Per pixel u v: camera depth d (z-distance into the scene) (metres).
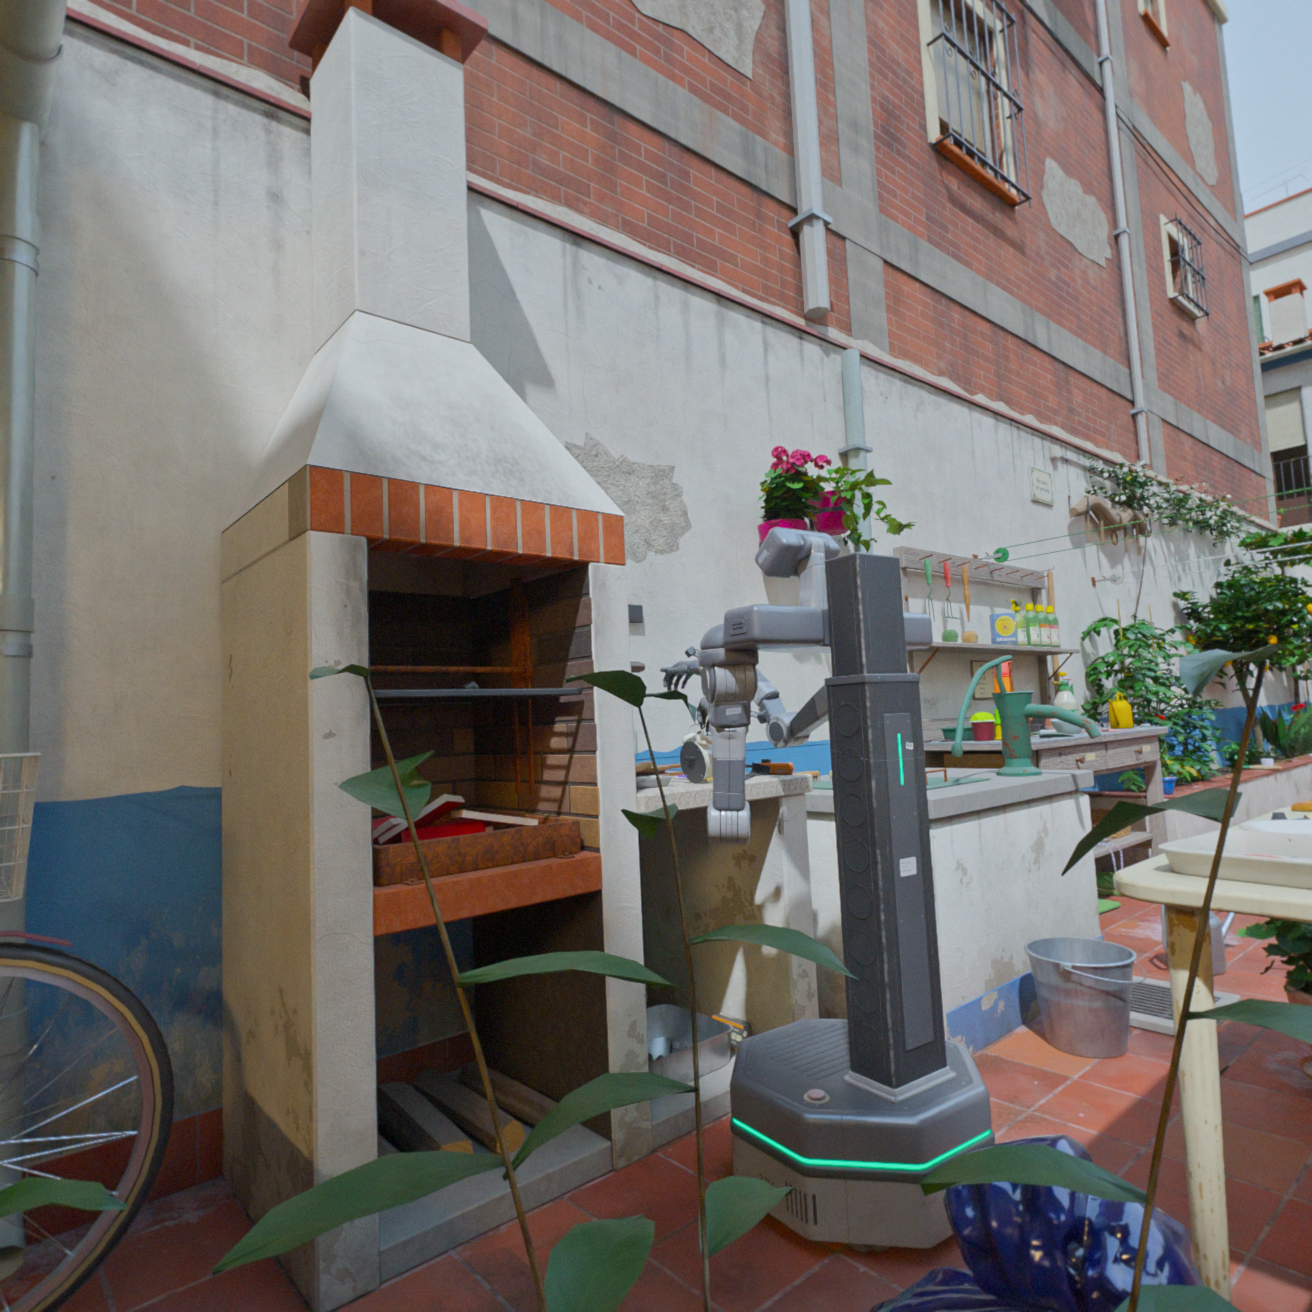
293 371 2.108
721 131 3.360
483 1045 2.218
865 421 3.774
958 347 4.518
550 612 2.007
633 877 1.885
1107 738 3.731
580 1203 1.671
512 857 1.733
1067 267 5.629
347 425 1.625
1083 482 5.337
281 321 2.100
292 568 1.541
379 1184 0.330
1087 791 4.628
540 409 2.598
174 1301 1.433
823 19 3.950
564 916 1.941
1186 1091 1.200
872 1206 1.449
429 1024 2.180
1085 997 2.234
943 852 2.312
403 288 2.000
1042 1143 0.612
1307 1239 1.459
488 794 2.219
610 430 2.778
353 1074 1.445
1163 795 4.218
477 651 2.280
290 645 1.542
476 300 2.483
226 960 1.845
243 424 2.017
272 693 1.621
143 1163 1.456
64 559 1.756
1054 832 2.762
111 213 1.874
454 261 2.099
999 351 4.839
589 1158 1.751
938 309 4.413
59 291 1.795
